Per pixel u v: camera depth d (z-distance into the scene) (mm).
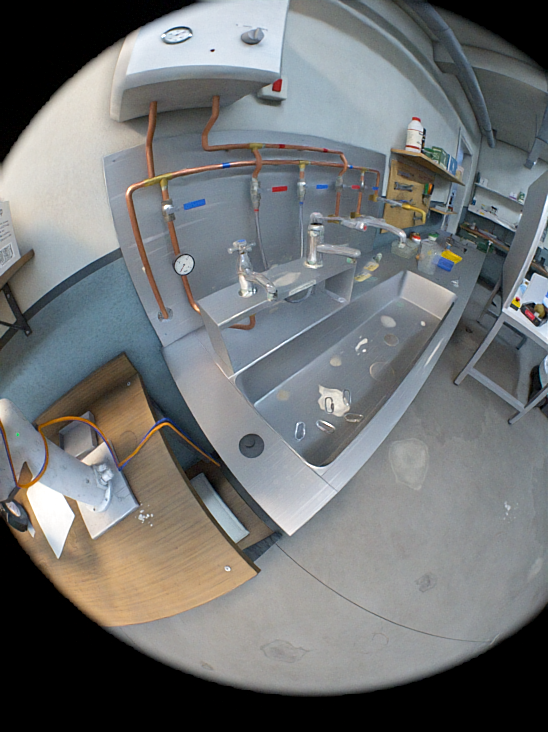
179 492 310
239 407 449
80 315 320
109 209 269
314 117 455
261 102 331
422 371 542
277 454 381
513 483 894
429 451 1189
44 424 147
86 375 382
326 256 654
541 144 621
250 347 580
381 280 893
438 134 957
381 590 565
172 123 243
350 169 691
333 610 486
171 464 350
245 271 433
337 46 239
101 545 148
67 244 223
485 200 2452
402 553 729
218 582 189
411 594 509
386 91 497
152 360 554
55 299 246
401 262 1069
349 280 704
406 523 865
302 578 647
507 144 1488
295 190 598
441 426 1317
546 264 2096
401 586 565
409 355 797
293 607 499
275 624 394
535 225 694
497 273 2960
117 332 426
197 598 148
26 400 201
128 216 310
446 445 1208
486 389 1535
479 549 620
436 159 973
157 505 277
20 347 175
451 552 666
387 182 910
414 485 1034
